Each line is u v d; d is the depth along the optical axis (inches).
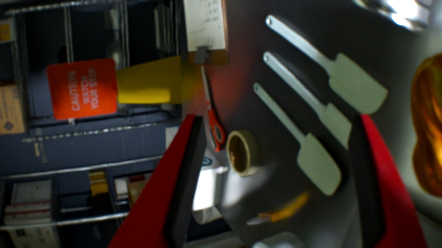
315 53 15.18
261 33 20.47
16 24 74.90
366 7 7.46
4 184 95.54
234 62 24.79
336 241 14.53
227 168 28.32
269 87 20.50
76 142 99.61
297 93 17.65
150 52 98.61
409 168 9.89
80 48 91.61
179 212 2.15
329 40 14.35
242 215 26.11
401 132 10.38
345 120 13.53
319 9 14.61
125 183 99.91
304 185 17.60
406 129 10.09
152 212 2.09
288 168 19.20
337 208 14.64
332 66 14.04
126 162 104.93
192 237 92.94
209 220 90.09
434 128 7.35
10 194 97.19
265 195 22.22
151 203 2.16
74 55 91.65
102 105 48.40
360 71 12.32
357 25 12.24
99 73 44.61
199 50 30.08
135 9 93.19
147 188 2.29
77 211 106.56
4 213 84.83
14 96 75.56
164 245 2.07
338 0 13.11
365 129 2.33
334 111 14.23
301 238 17.87
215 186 29.92
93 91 46.25
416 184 9.42
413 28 6.92
